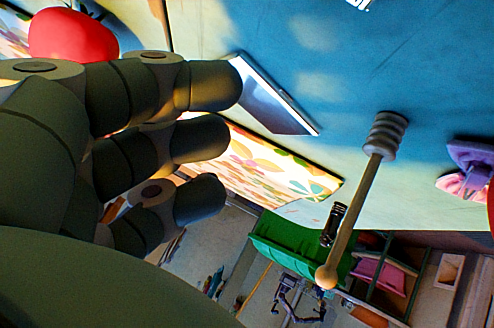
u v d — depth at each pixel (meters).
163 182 0.166
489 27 0.119
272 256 1.968
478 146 0.174
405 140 0.215
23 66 0.092
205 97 0.131
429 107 0.174
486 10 0.114
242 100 0.267
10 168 0.053
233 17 0.185
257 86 0.233
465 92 0.152
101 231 0.136
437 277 2.885
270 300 5.606
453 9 0.119
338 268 1.946
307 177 0.342
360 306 3.063
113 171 0.127
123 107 0.109
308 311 5.031
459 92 0.154
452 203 0.268
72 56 0.228
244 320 5.477
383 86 0.177
